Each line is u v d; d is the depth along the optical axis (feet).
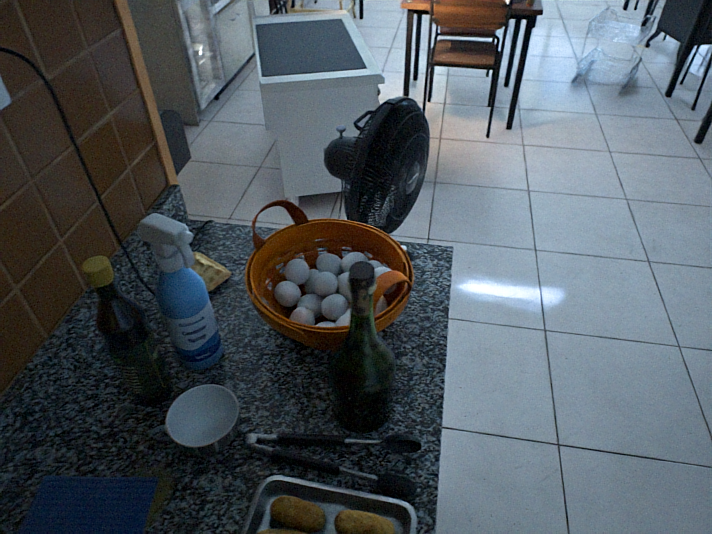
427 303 3.162
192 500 2.286
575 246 8.402
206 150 10.744
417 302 3.169
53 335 2.604
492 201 9.342
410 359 2.850
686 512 5.290
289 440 2.430
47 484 2.314
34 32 2.302
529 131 11.267
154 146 3.361
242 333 2.994
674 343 6.912
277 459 2.388
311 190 8.914
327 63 8.206
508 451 5.792
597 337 6.996
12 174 2.268
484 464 5.681
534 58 14.365
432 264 3.424
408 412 2.605
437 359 2.848
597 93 12.670
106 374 2.787
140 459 2.429
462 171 10.089
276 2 16.037
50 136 2.463
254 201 9.385
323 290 2.928
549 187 9.663
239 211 9.162
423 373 2.780
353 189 4.132
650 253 8.264
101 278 2.109
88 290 2.840
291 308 3.121
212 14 11.342
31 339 2.485
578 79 13.295
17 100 2.251
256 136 11.172
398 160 4.214
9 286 2.320
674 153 10.546
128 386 2.522
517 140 10.978
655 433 5.944
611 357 6.747
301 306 2.971
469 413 6.149
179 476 2.367
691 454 5.753
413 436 2.398
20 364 2.434
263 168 10.213
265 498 2.262
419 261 3.446
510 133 11.205
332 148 4.654
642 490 5.459
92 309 2.812
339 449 2.460
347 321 2.723
